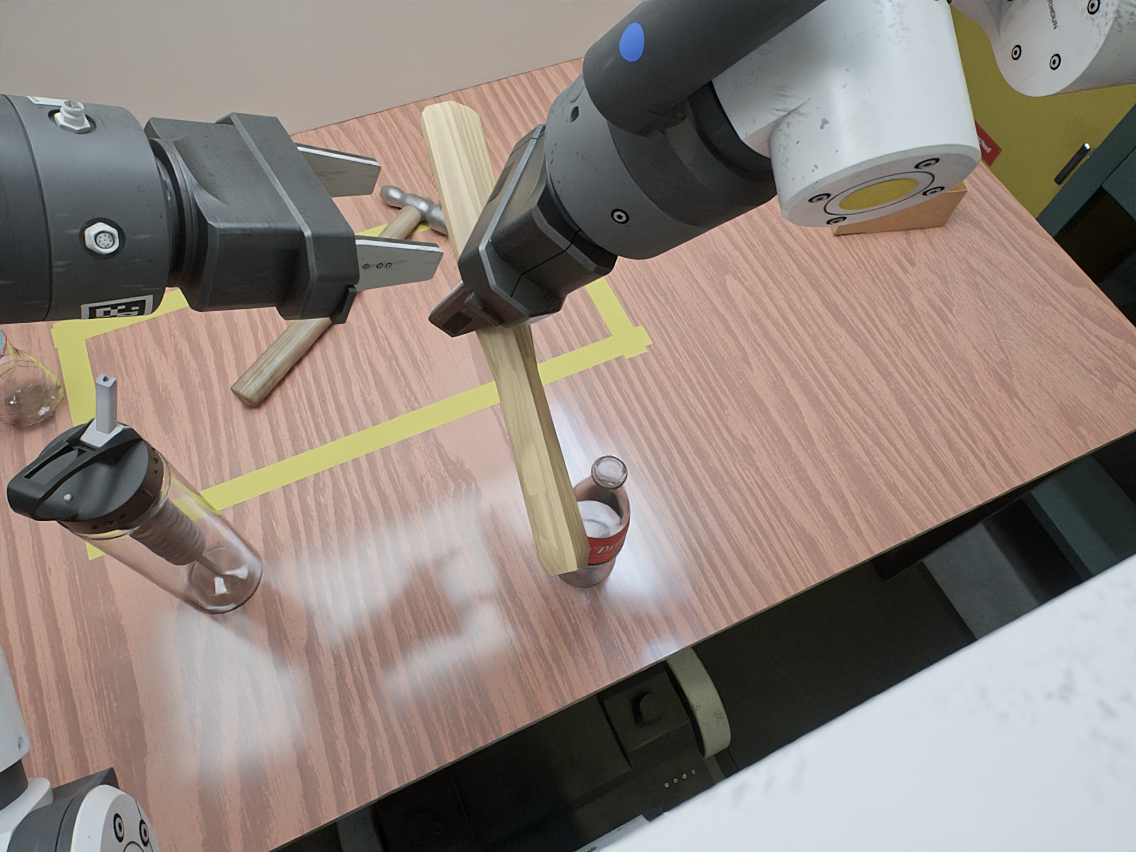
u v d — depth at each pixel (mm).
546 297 396
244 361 789
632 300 852
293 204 352
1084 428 810
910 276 890
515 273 386
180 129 354
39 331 791
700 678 1182
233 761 622
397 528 717
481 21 917
